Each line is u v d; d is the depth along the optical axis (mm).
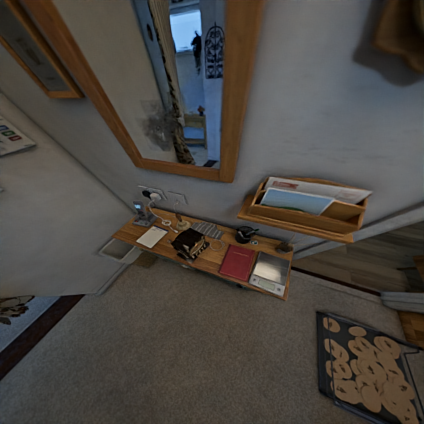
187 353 947
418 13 128
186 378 871
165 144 390
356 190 303
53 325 1087
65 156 651
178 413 784
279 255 620
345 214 327
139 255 1127
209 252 647
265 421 753
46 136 574
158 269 1356
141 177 622
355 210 307
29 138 525
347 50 171
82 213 821
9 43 293
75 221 805
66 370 920
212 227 737
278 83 216
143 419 776
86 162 677
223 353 938
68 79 318
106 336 1029
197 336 1004
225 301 1145
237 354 932
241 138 312
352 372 848
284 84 215
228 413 776
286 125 261
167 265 1379
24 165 554
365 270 1257
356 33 159
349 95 202
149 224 759
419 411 751
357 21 153
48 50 279
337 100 211
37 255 710
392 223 360
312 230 358
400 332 966
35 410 815
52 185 652
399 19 138
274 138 289
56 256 791
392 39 148
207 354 939
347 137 246
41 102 425
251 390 826
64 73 309
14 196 563
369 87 190
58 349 993
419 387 804
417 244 1402
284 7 160
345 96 204
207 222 772
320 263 1320
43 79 341
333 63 183
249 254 617
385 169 269
